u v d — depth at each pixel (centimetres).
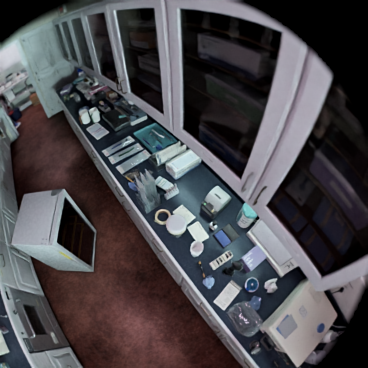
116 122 179.8
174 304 183.6
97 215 238.4
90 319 180.7
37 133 342.5
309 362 66.6
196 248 116.9
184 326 171.8
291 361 66.8
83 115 182.3
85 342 168.1
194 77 76.5
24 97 433.5
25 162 303.7
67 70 305.0
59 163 288.9
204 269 115.1
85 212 241.9
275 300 99.4
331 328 78.5
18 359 88.0
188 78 75.5
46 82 298.1
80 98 225.6
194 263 117.5
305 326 73.9
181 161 145.9
